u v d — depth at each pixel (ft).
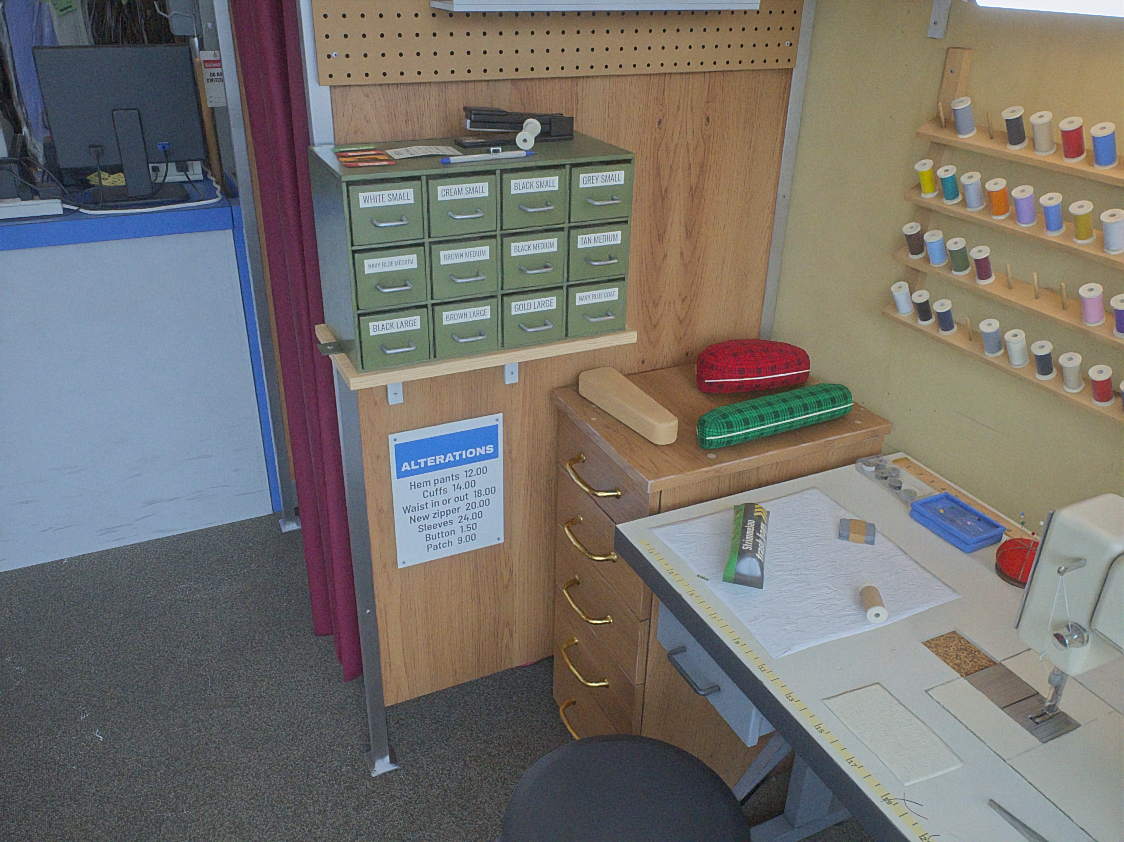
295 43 4.365
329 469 5.387
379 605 5.659
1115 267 3.744
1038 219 4.093
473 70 4.449
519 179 4.083
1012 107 4.012
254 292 7.626
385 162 3.982
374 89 4.363
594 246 4.394
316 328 4.645
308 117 4.335
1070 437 4.257
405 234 3.962
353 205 3.812
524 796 4.111
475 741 6.427
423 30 4.271
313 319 4.965
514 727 6.549
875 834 3.014
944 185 4.389
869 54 4.937
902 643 3.693
